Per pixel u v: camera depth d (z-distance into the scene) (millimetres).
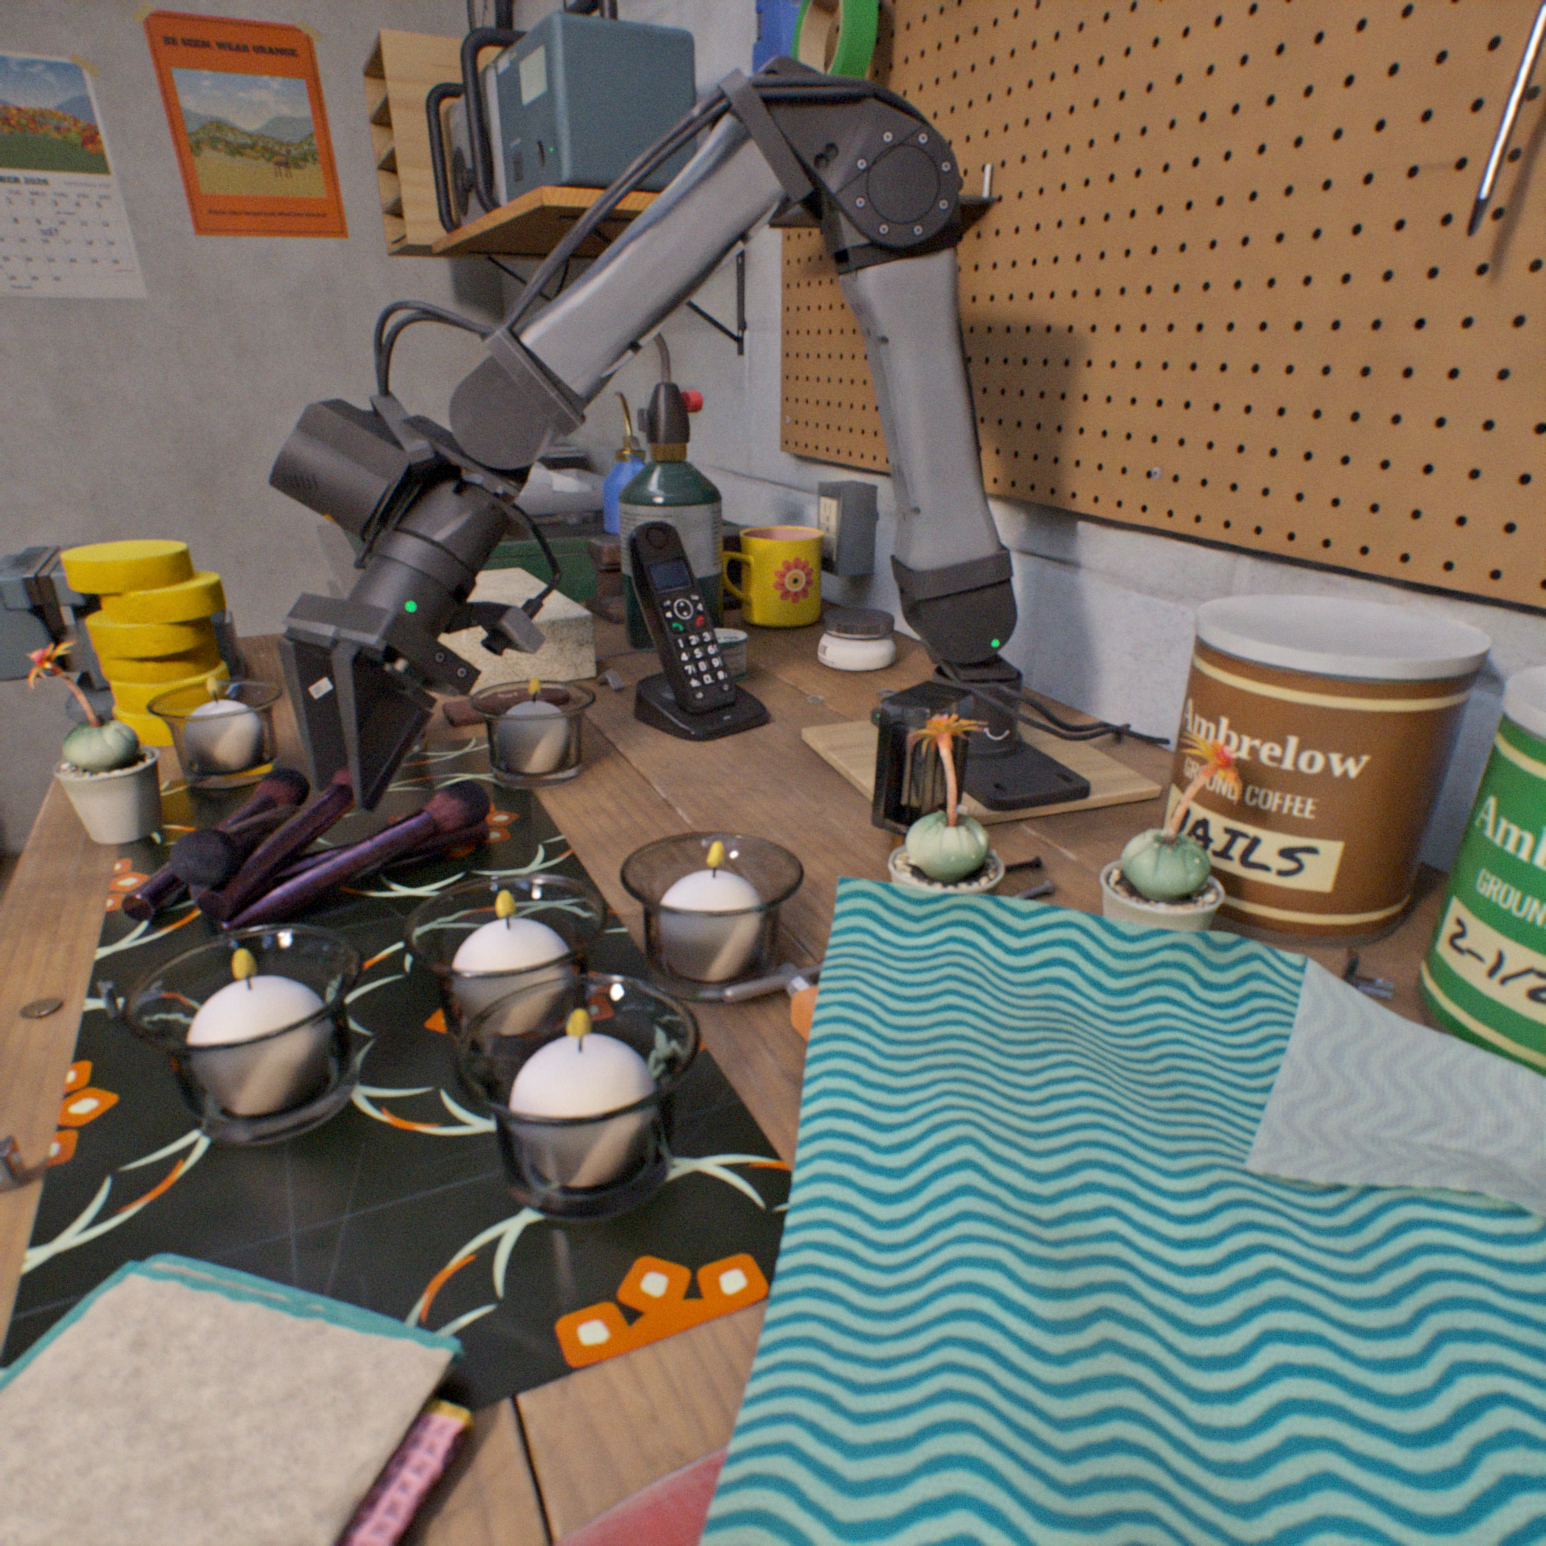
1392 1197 347
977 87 825
